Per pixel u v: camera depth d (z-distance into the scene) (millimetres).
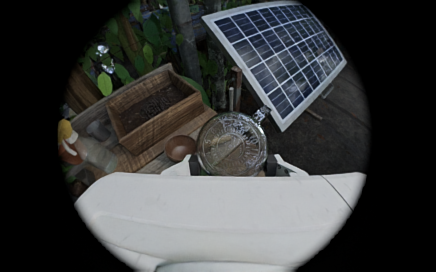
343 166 1097
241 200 70
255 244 51
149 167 430
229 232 57
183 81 507
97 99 673
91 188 81
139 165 437
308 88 662
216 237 55
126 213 64
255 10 626
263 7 650
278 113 581
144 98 578
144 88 551
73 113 1169
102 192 78
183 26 707
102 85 631
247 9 610
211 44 991
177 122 482
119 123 468
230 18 570
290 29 688
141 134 411
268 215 60
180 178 91
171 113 439
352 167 1076
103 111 525
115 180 90
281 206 64
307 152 1215
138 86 528
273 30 642
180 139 439
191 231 58
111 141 505
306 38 724
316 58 724
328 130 1321
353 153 1148
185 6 641
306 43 715
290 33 682
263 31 619
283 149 1258
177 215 64
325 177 80
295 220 56
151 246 51
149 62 809
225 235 56
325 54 765
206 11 810
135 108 541
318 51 742
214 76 1238
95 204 68
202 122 515
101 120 540
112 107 507
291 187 76
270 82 588
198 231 58
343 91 1630
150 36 620
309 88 665
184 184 84
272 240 51
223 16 560
